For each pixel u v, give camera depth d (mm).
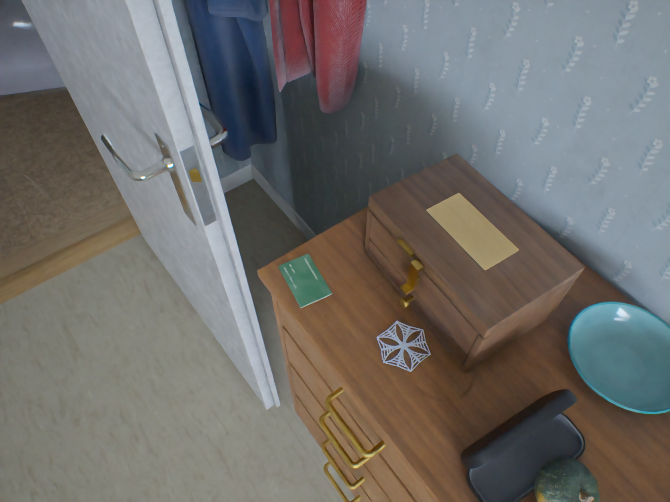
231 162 1976
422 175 736
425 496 679
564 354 713
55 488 1406
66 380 1591
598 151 702
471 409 668
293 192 1809
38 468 1437
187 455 1456
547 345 721
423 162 1059
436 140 987
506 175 875
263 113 1550
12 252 1887
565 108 711
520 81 752
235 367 1614
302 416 1288
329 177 1488
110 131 1103
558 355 712
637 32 583
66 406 1542
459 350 681
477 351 640
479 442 600
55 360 1631
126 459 1450
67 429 1501
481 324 599
